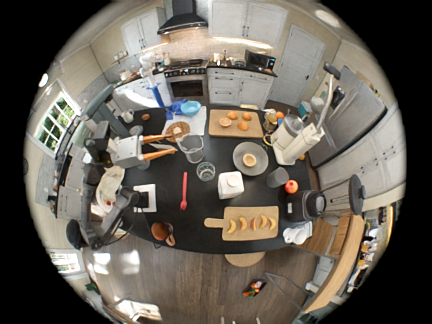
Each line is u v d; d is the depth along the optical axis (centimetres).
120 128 47.4
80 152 98.5
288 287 65.0
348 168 76.0
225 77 148.3
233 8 39.8
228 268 96.8
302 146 40.8
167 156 61.5
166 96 185.3
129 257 90.4
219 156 61.6
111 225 25.1
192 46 126.1
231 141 65.9
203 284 83.7
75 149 85.2
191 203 50.8
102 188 46.0
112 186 50.4
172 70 131.2
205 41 117.1
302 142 40.1
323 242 63.3
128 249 96.9
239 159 59.5
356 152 60.8
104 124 17.1
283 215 47.2
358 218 28.8
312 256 86.4
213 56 148.7
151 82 125.5
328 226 71.4
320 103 26.8
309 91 172.4
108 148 21.0
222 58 146.3
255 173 54.4
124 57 108.6
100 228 20.9
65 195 54.3
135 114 80.4
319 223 75.8
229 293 74.8
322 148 123.9
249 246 41.4
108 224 24.0
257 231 43.1
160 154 30.9
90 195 17.4
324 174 127.8
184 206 50.1
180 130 67.9
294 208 40.7
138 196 40.6
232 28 76.4
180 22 59.5
